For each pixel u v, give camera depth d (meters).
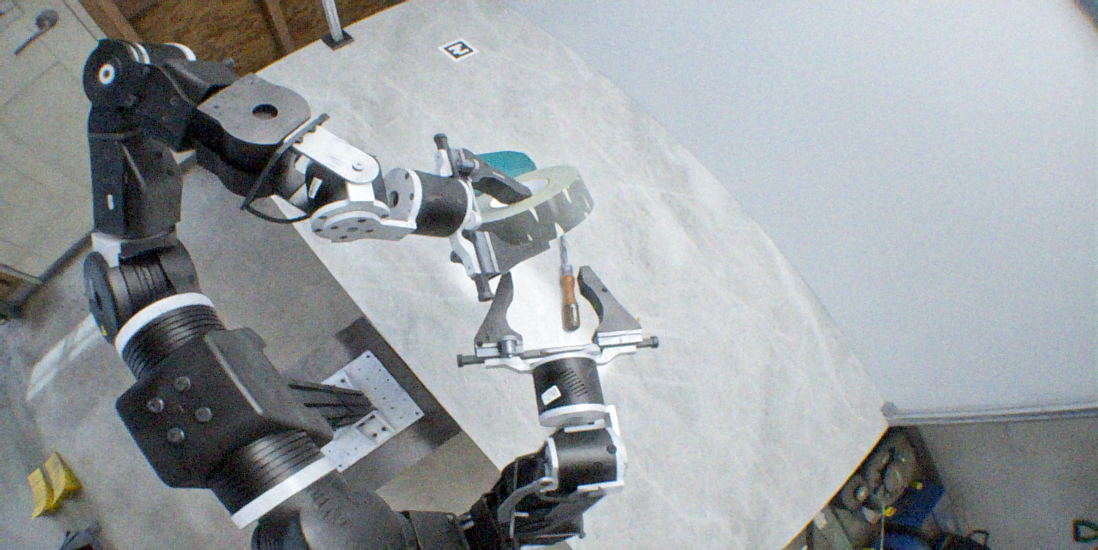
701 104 0.824
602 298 0.435
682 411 0.851
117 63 0.250
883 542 1.312
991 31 0.247
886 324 0.752
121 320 0.345
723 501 0.819
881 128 0.516
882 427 0.854
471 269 0.386
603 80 0.990
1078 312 0.317
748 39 0.611
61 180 1.248
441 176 0.371
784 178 0.778
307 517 0.321
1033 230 0.353
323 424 0.437
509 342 0.408
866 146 0.565
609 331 0.419
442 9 1.023
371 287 0.877
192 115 0.276
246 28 1.321
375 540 0.346
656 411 0.850
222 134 0.317
